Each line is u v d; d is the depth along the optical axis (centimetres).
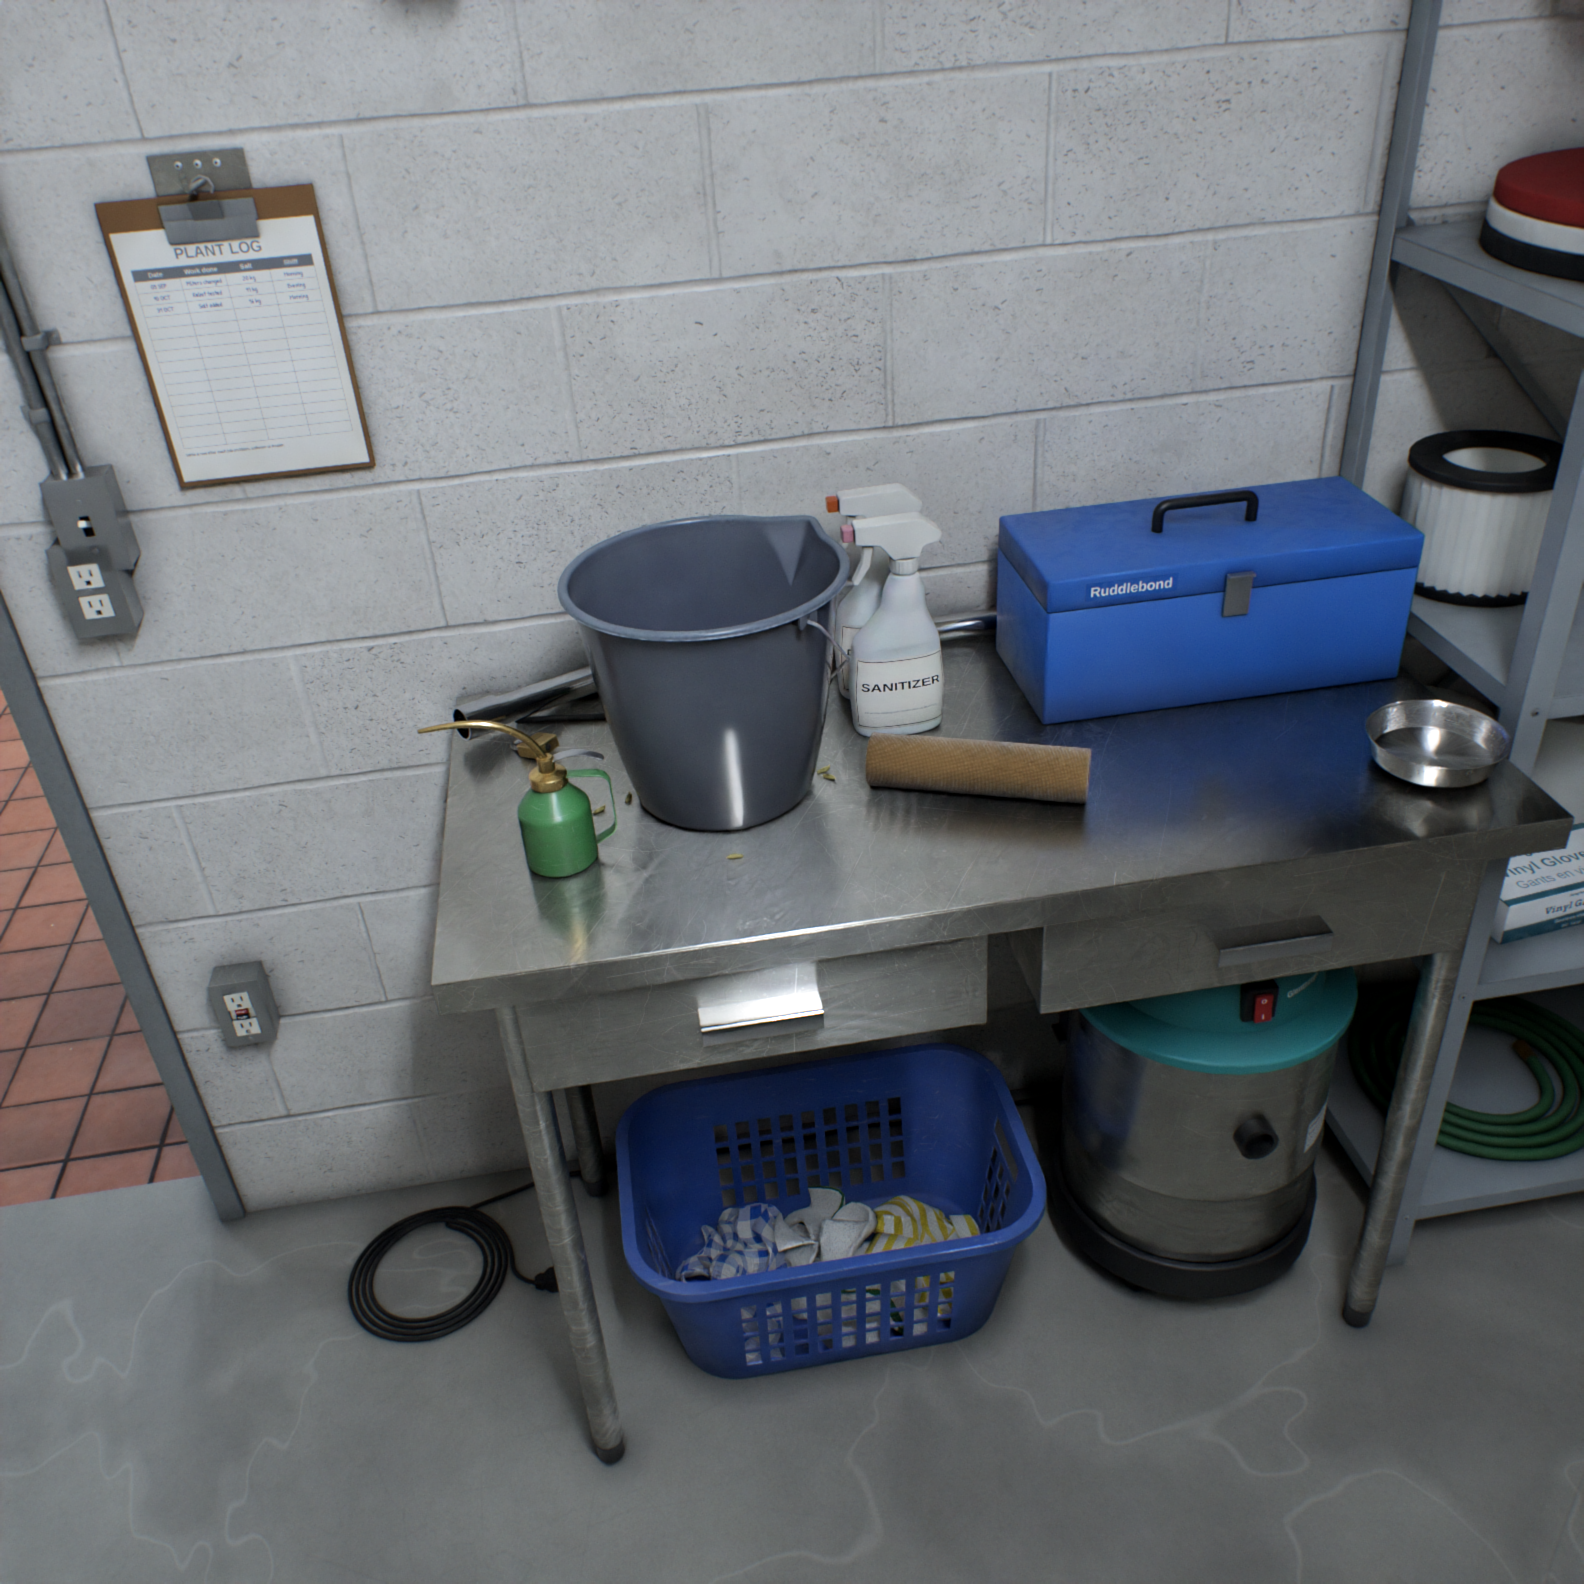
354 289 160.6
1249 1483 183.4
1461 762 157.5
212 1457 195.7
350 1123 225.9
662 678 142.2
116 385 162.0
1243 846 148.8
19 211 151.3
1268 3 159.6
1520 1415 189.0
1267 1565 174.5
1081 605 164.1
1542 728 160.6
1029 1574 175.4
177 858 195.7
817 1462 189.6
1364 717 169.2
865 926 142.6
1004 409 180.0
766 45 154.0
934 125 160.9
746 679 142.6
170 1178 239.9
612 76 153.3
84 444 164.9
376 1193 234.2
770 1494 186.2
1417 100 166.5
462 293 162.6
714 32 152.6
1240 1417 191.2
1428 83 165.7
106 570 168.2
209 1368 207.8
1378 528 168.7
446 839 159.4
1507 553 175.1
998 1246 185.4
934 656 167.5
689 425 174.8
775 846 154.1
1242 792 157.4
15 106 146.2
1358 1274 196.0
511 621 184.8
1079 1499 183.0
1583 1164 208.8
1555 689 160.4
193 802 191.5
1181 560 164.5
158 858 195.2
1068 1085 202.2
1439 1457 184.8
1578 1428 187.0
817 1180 230.7
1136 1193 194.5
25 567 171.4
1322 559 165.9
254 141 151.2
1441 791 155.1
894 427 179.0
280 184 153.8
